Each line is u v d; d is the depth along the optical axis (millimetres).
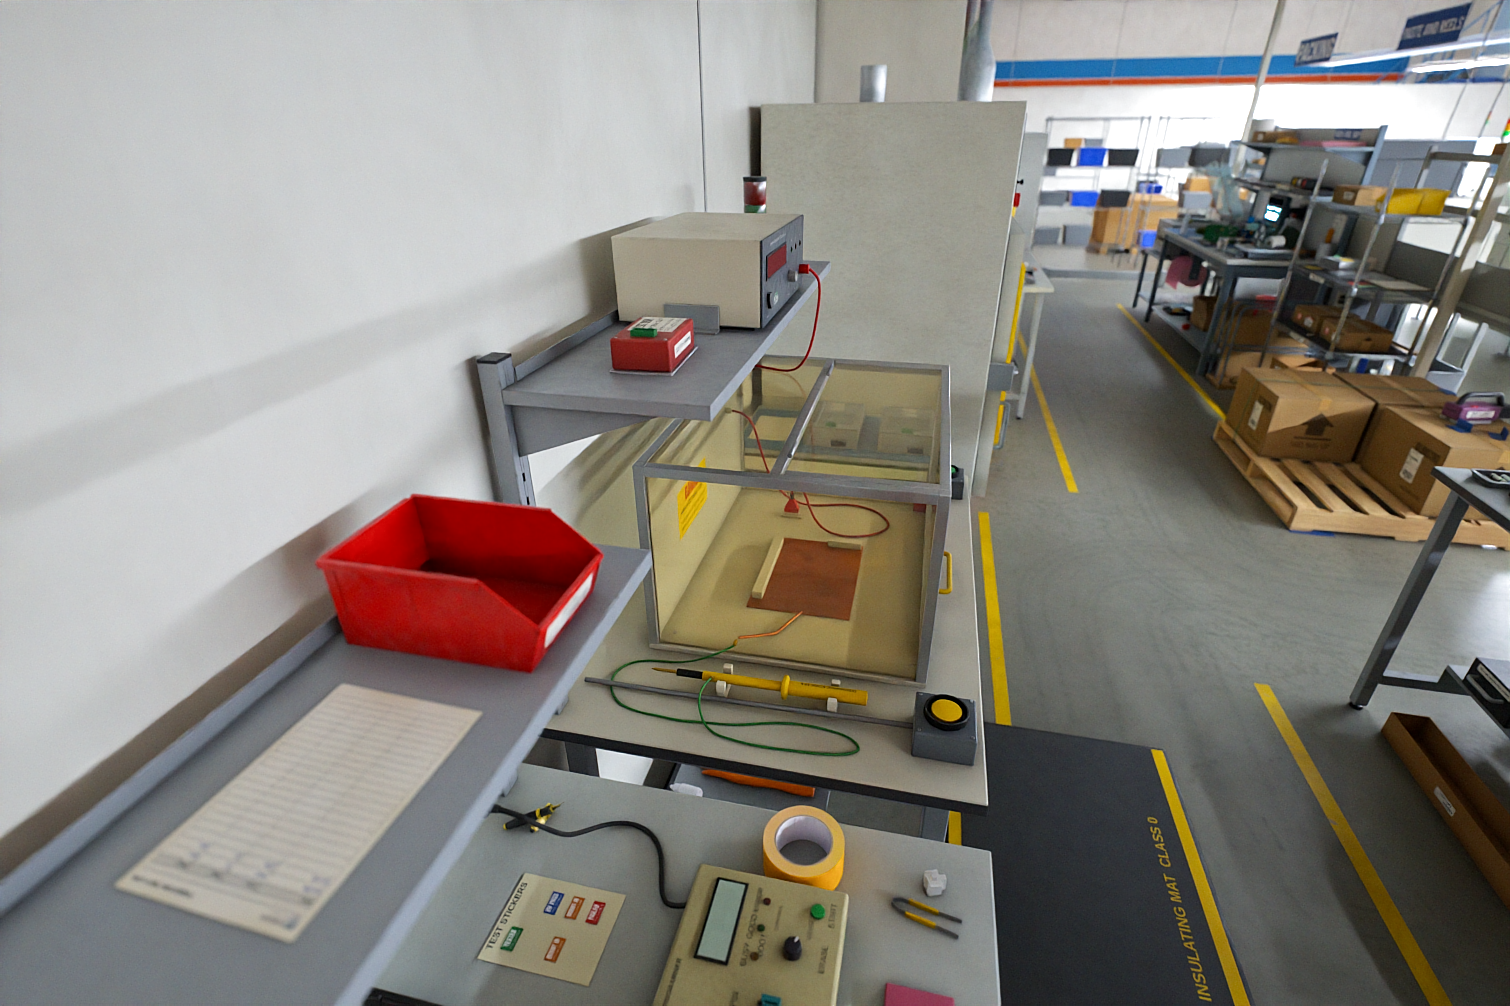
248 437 683
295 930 469
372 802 558
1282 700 2569
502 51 1008
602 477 1478
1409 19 4842
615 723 1259
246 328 669
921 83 3264
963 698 1232
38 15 495
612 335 1254
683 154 1751
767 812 1095
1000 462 4266
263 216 675
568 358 1131
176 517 623
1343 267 4722
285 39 679
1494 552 3440
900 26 3185
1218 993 1702
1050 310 7918
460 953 911
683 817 1088
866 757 1189
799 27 2905
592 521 1452
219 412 652
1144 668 2723
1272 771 2289
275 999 433
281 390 713
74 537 548
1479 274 4044
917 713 1201
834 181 2317
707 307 1257
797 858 1026
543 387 1007
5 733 517
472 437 1029
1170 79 18054
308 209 723
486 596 656
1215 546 3502
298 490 745
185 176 602
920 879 997
